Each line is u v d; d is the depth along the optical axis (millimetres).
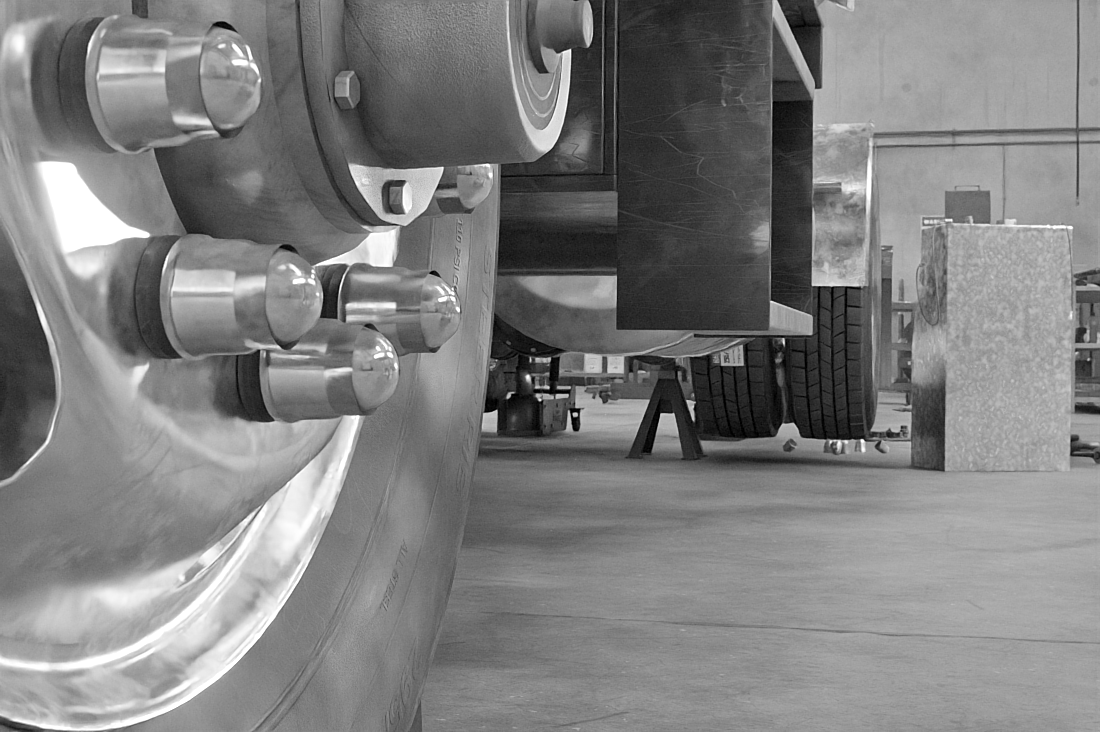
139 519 593
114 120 505
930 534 3213
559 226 2295
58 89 504
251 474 653
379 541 885
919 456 5297
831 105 19655
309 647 796
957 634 2029
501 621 2104
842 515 3599
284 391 633
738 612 2197
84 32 507
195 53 495
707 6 1780
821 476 4817
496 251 1097
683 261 1788
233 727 713
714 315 1779
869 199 4917
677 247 1790
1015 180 19079
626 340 2912
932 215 19335
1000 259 5092
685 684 1704
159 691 677
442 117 597
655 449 6192
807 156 2325
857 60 19569
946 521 3479
